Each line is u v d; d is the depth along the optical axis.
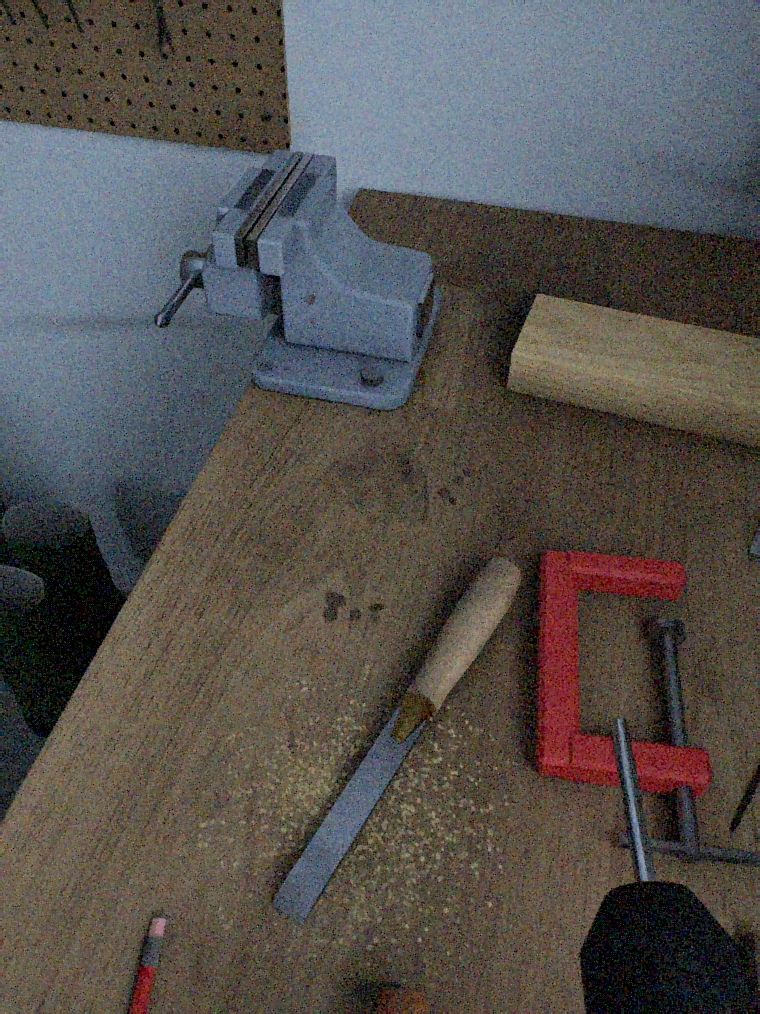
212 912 0.416
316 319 0.681
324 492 0.611
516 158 0.896
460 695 0.500
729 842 0.443
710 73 0.797
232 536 0.581
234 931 0.410
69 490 1.485
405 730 0.468
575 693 0.480
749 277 0.815
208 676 0.506
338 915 0.416
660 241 0.858
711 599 0.551
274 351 0.700
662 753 0.453
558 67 0.824
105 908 0.416
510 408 0.678
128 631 0.527
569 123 0.858
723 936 0.217
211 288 0.686
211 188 1.005
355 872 0.430
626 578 0.538
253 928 0.411
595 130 0.857
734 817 0.452
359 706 0.494
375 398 0.665
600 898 0.423
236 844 0.438
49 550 1.290
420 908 0.418
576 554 0.546
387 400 0.665
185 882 0.425
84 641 1.470
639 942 0.214
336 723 0.486
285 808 0.452
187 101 0.912
